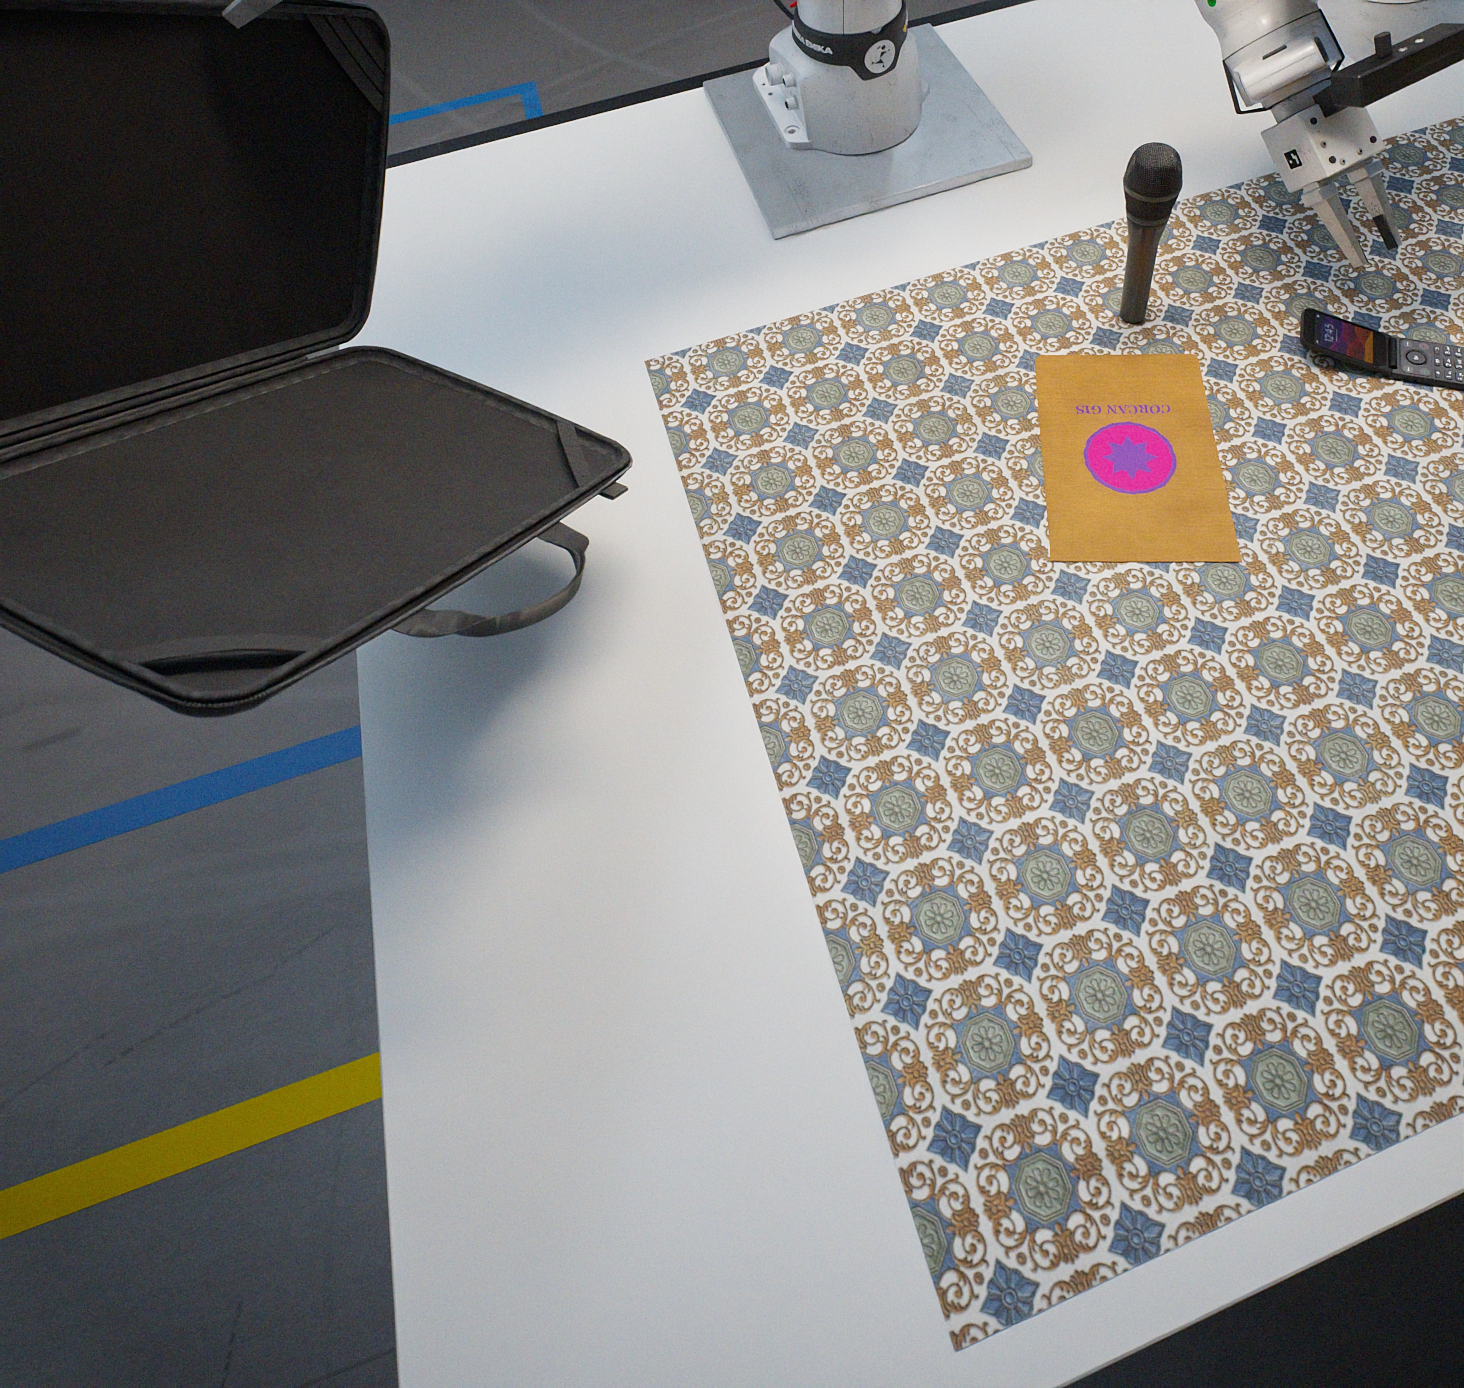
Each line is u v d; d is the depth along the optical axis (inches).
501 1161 26.58
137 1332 49.18
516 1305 24.79
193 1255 50.87
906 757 32.32
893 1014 28.00
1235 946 28.45
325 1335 48.65
